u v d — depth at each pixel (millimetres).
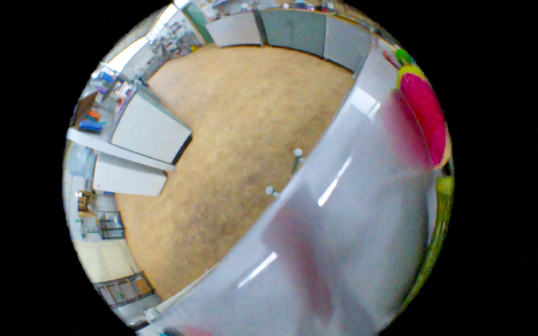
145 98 490
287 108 1012
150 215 1255
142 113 547
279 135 990
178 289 999
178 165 1207
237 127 1094
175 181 1185
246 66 1261
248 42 1236
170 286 1037
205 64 1580
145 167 952
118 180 600
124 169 633
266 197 940
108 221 1273
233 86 1220
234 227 960
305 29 603
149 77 3515
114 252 926
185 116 1330
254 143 1028
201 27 1201
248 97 1132
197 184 1102
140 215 1340
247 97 1135
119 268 764
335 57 811
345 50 593
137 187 859
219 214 1006
